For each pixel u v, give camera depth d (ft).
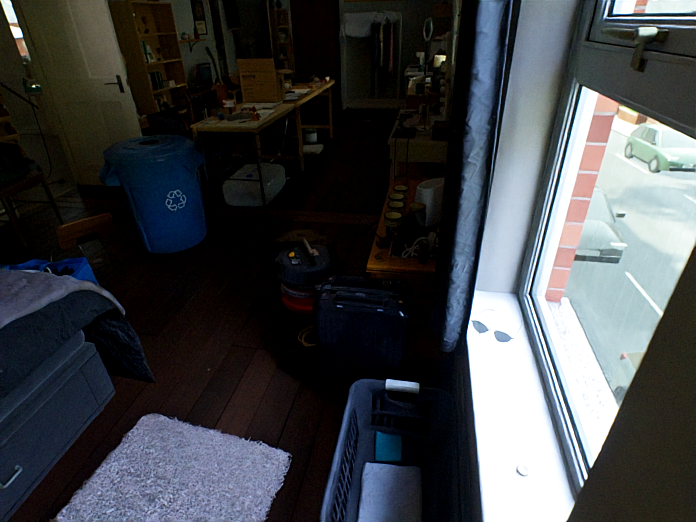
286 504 4.603
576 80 3.477
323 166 15.228
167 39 16.989
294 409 5.736
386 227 5.976
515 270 4.710
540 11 3.463
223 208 12.013
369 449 5.145
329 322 5.098
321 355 5.409
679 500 1.019
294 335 7.087
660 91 2.139
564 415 3.184
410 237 6.135
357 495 4.648
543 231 4.179
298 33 21.642
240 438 5.172
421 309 5.746
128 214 9.650
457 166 3.788
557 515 2.686
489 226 4.507
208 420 5.608
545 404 3.461
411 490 4.625
